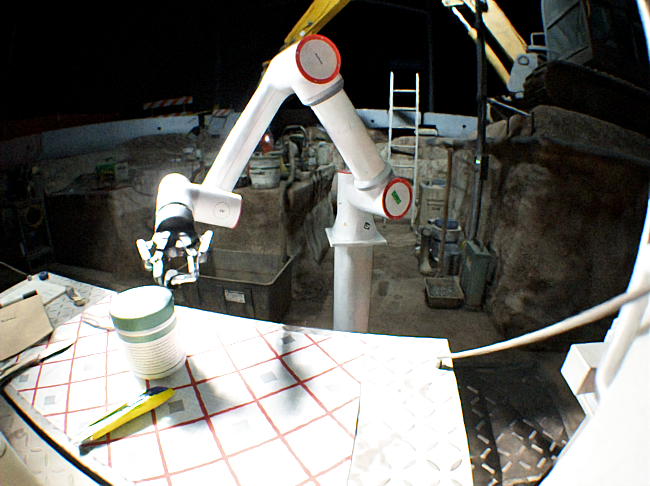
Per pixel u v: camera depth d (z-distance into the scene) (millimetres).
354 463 300
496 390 1358
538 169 1722
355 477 280
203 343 521
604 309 112
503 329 1851
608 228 1597
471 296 2166
